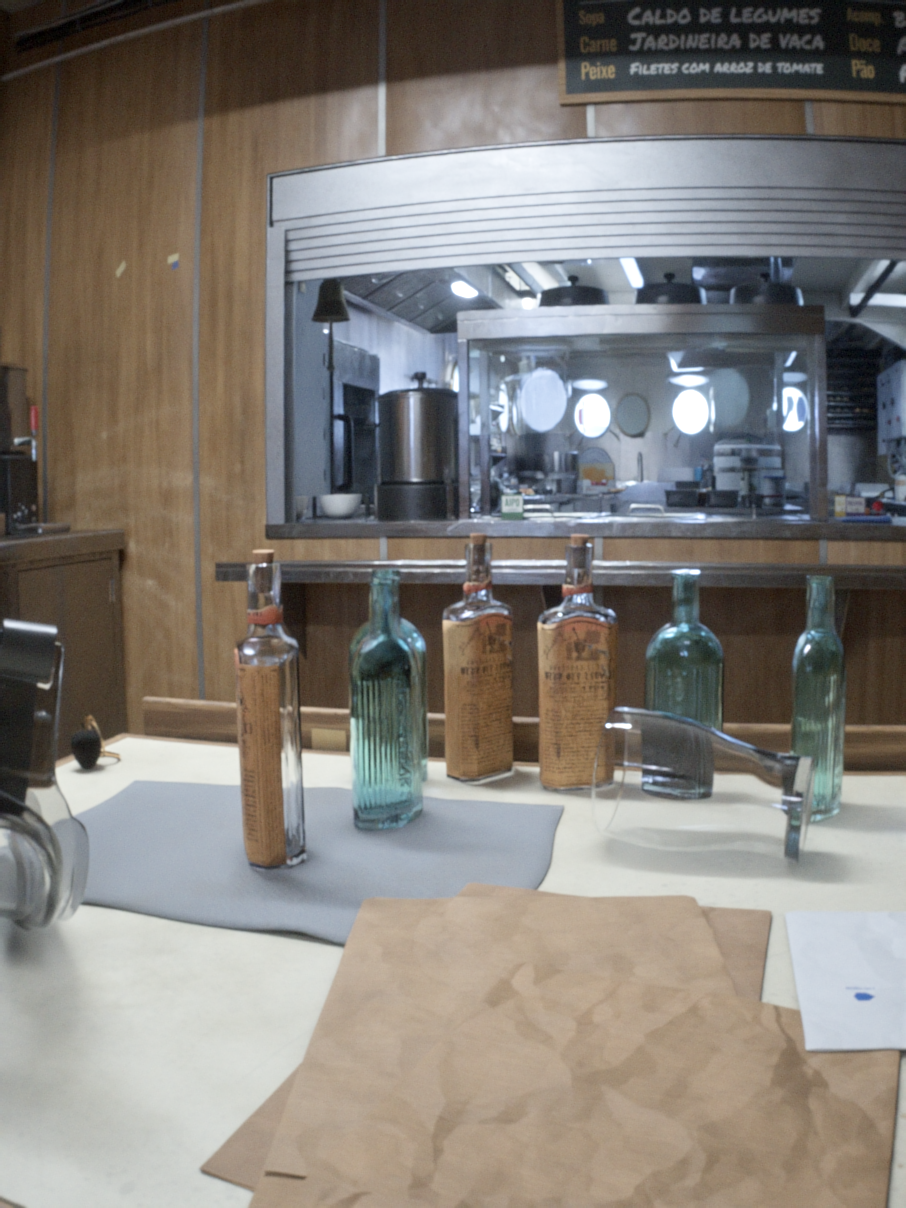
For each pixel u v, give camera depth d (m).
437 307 7.106
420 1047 0.474
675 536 2.572
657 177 2.528
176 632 2.967
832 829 0.775
